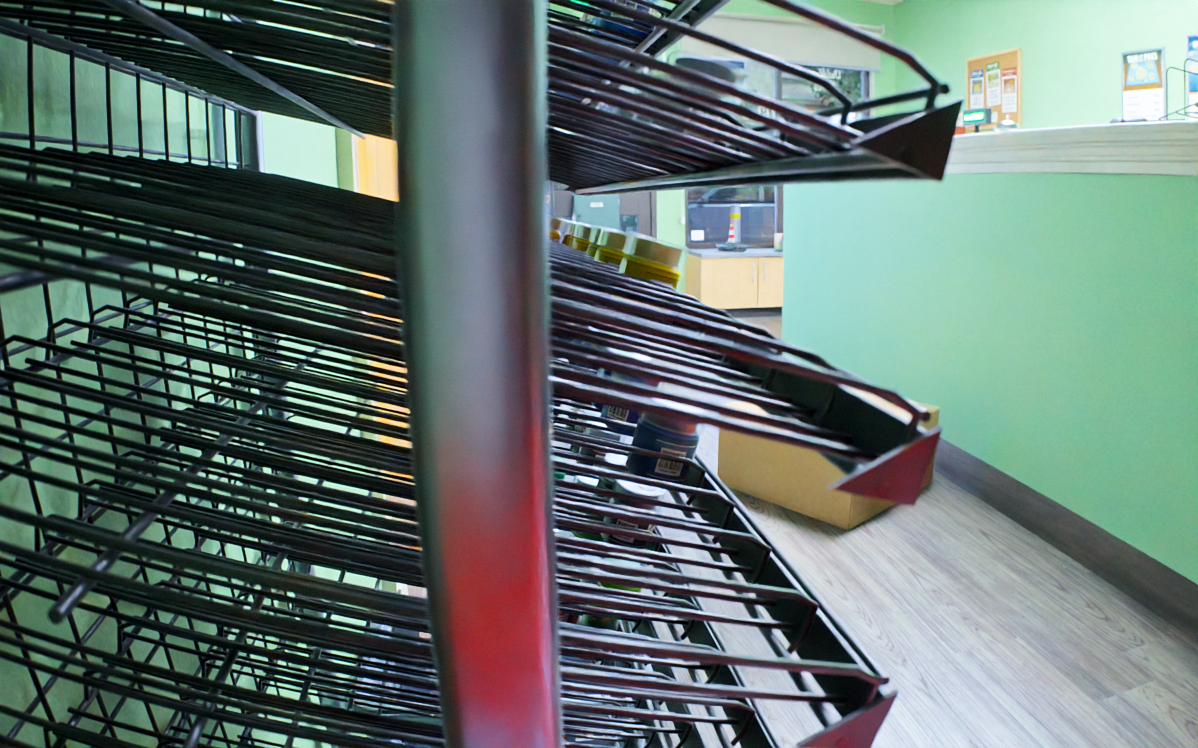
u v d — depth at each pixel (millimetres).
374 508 377
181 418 223
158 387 486
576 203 5430
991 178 1968
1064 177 1666
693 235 5829
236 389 266
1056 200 1709
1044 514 1844
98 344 336
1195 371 1315
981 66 4518
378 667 592
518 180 113
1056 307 1758
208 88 467
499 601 131
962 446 2238
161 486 214
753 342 204
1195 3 2695
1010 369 1974
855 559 1821
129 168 237
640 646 173
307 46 227
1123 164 1445
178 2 179
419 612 161
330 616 431
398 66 107
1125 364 1527
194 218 131
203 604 165
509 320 118
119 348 426
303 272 231
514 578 130
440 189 111
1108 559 1595
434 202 112
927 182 2303
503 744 140
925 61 5192
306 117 578
